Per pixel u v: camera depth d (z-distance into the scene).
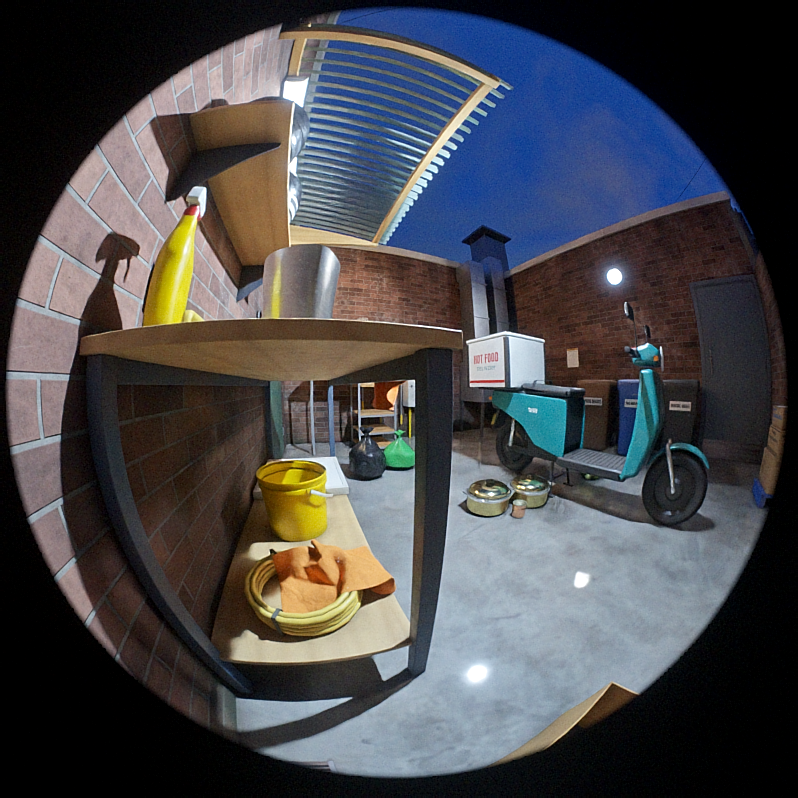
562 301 3.068
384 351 0.335
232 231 0.585
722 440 0.784
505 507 1.259
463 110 0.528
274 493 0.694
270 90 0.281
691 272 0.988
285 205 0.529
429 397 0.300
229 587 0.412
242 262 0.816
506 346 1.693
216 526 0.538
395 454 2.144
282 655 0.246
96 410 0.135
